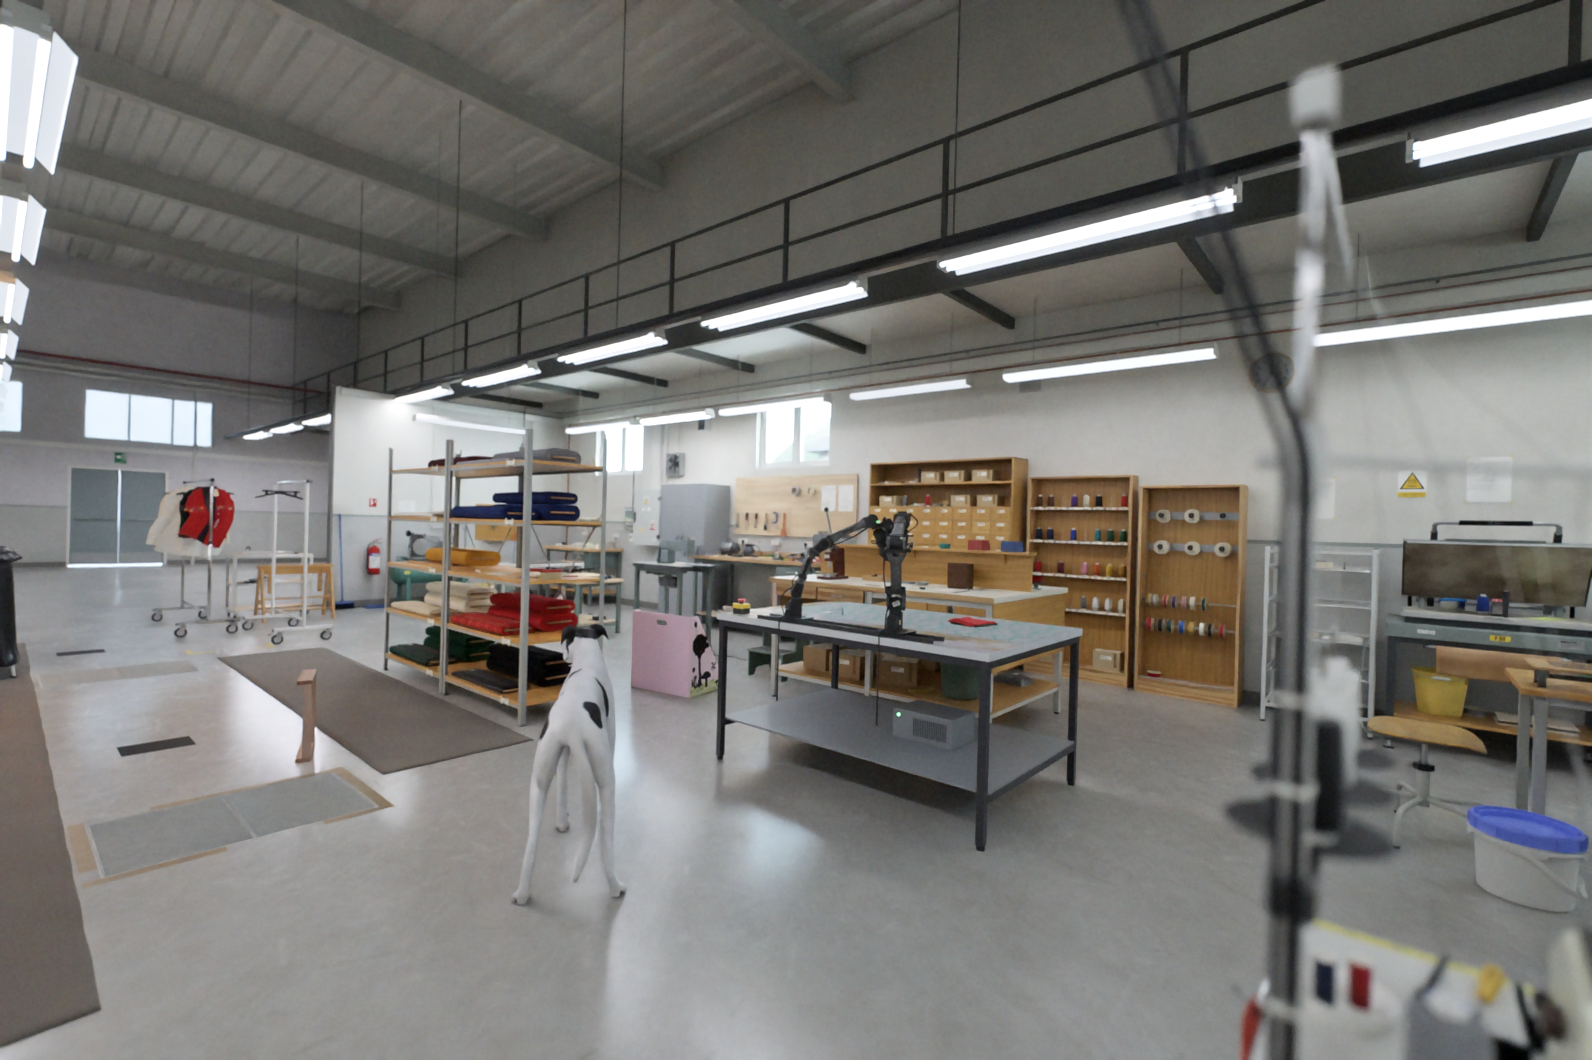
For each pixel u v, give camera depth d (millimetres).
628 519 10626
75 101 9345
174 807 3053
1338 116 5183
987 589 4717
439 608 5527
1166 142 5939
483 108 8443
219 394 16828
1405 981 826
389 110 9357
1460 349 4735
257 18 7675
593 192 11559
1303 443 531
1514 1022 760
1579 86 2599
